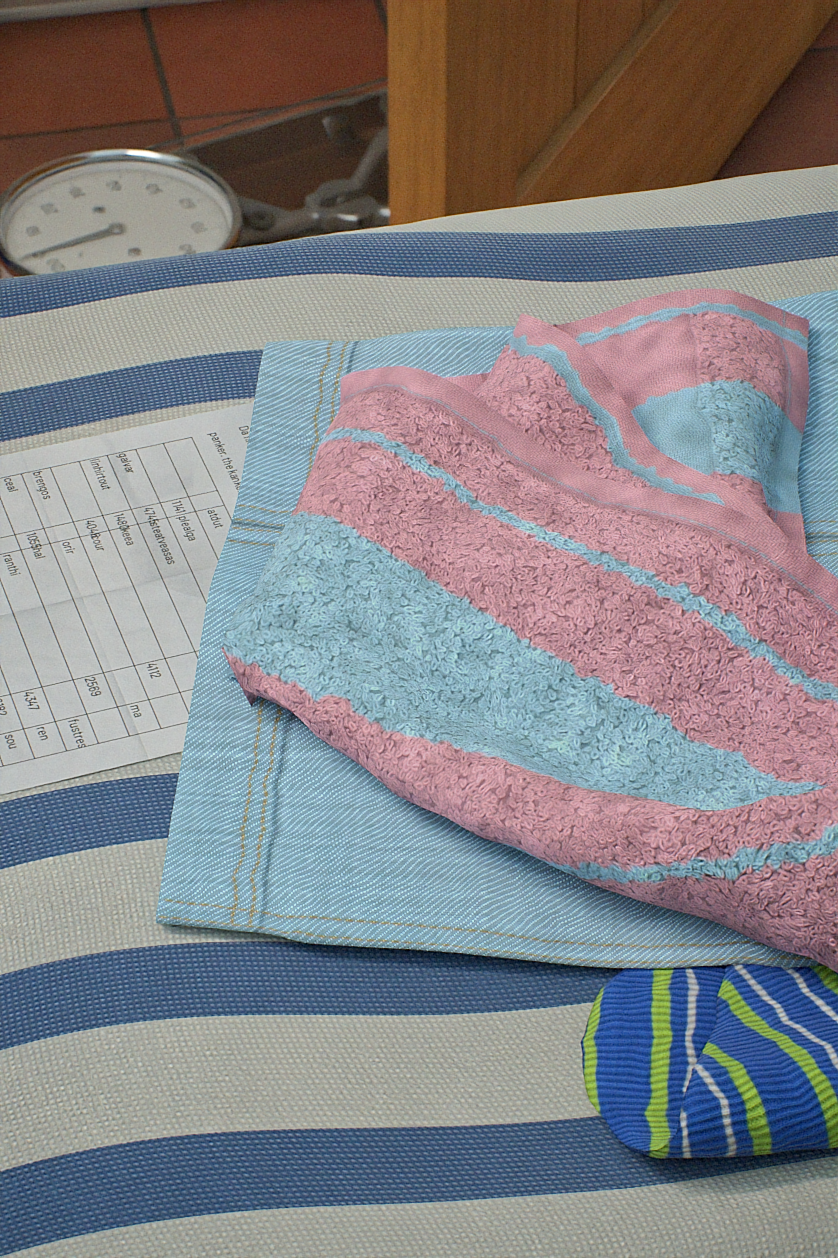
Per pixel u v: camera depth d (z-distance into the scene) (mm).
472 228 921
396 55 1927
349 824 738
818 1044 671
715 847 685
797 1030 679
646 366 843
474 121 1985
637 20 2256
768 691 753
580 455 813
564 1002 702
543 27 2083
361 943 709
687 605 758
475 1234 650
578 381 824
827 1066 664
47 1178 665
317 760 753
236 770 753
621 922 715
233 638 762
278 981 706
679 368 838
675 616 757
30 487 837
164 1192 662
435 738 733
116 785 753
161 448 849
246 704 769
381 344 871
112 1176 665
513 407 819
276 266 910
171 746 762
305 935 711
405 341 871
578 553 772
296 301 899
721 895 690
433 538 777
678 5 2297
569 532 780
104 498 833
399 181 1986
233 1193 662
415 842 734
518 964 710
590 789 712
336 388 858
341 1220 655
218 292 903
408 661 756
